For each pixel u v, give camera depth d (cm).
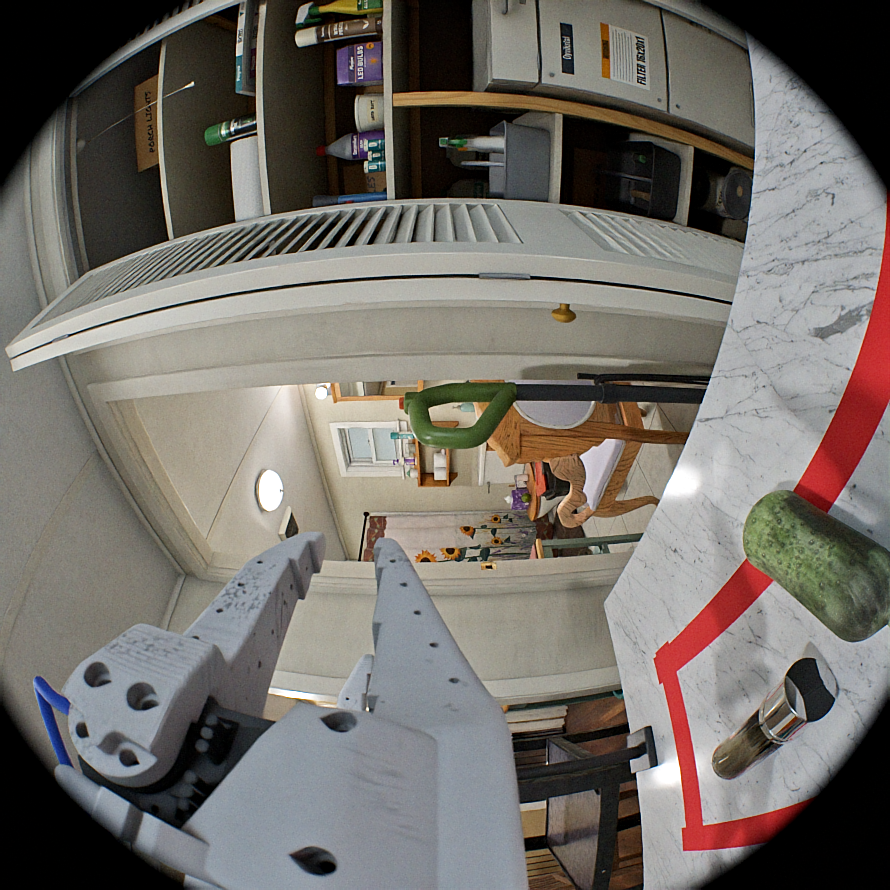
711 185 91.3
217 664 5.0
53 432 76.0
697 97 52.6
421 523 389.7
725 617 27.3
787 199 16.4
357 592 140.1
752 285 23.5
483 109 98.8
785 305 20.1
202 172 89.9
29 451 65.5
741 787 16.5
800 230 16.3
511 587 138.7
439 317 78.1
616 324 78.3
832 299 15.1
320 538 10.9
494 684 112.5
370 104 71.4
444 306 75.1
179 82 58.7
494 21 47.1
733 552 27.7
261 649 7.2
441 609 136.4
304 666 117.2
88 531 89.9
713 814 17.9
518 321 78.6
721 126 56.3
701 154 108.2
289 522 273.9
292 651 121.2
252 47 52.6
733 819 14.8
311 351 82.1
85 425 90.9
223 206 108.4
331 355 82.8
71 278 63.6
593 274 44.2
